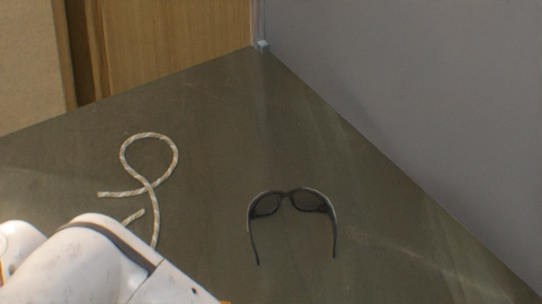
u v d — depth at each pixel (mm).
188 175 2189
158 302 1379
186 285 1404
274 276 1997
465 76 1924
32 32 3125
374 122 2215
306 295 1963
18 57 3141
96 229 1390
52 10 3120
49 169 2207
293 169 2197
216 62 2446
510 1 1763
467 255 2025
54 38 3172
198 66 2437
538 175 1848
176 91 2376
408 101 2093
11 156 2237
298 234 2070
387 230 2074
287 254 2034
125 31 3143
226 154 2231
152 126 2296
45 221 2104
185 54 3293
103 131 2287
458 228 2074
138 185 2171
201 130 2284
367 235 2065
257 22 2440
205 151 2238
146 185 2148
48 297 1259
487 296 1953
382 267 2008
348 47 2202
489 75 1869
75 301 1290
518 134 1857
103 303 1338
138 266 1390
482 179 1981
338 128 2282
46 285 1273
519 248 1957
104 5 3065
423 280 1983
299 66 2387
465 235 2061
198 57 3323
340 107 2303
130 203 2135
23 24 3097
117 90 3229
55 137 2276
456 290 1965
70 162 2221
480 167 1975
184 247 2051
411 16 1996
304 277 1994
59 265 1308
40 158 2231
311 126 2288
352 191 2150
